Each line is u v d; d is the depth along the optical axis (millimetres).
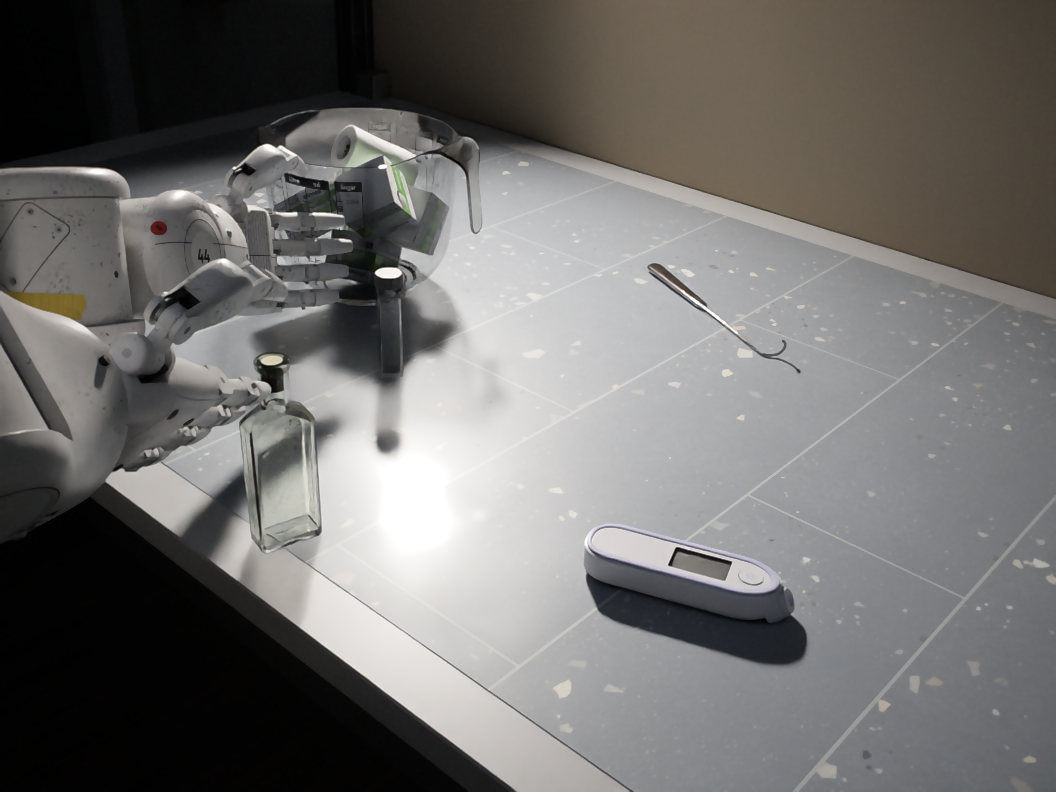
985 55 1093
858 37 1171
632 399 920
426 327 1020
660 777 581
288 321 1020
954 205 1165
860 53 1176
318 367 947
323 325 1016
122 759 1487
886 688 643
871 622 692
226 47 2346
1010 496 818
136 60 2607
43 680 1605
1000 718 626
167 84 2567
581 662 652
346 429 863
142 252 635
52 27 5101
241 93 2366
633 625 681
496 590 705
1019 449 875
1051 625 696
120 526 826
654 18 1330
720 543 755
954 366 992
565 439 862
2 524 362
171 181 1328
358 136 1036
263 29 2232
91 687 1596
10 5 5463
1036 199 1108
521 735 603
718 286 1123
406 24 1613
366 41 1661
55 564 1828
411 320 1031
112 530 839
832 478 829
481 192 1336
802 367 980
